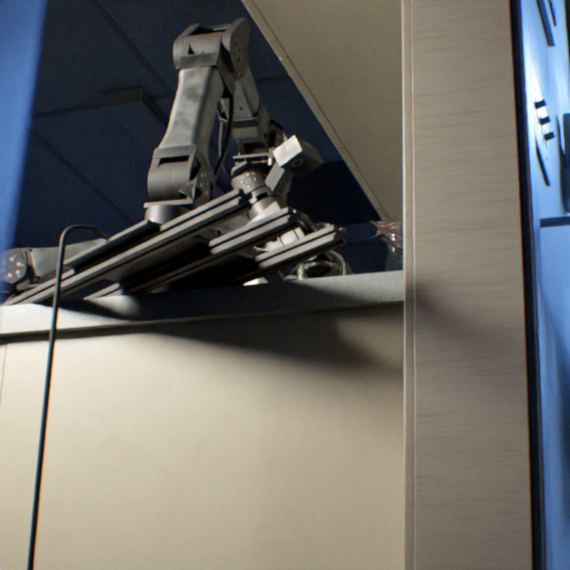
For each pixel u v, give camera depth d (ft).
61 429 5.037
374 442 4.577
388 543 4.421
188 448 4.818
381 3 6.192
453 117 4.582
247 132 6.210
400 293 4.704
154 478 4.820
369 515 4.482
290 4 6.231
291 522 4.571
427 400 4.223
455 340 4.267
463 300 4.310
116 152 14.922
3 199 0.905
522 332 4.197
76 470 4.946
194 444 4.815
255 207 6.146
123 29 12.279
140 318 5.043
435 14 4.772
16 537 4.927
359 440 4.599
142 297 5.076
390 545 4.416
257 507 4.636
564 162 6.354
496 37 4.645
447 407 4.190
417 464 4.153
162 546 4.705
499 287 4.283
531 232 4.334
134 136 14.076
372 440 4.582
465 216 4.422
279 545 4.554
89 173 15.504
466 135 4.538
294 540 4.542
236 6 11.833
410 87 4.709
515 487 4.015
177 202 4.987
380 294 4.729
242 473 4.706
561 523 4.869
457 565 3.986
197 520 4.697
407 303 4.394
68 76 13.204
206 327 4.984
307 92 7.094
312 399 4.720
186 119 5.293
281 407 4.751
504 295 4.266
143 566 4.701
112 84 13.347
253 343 4.888
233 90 5.629
